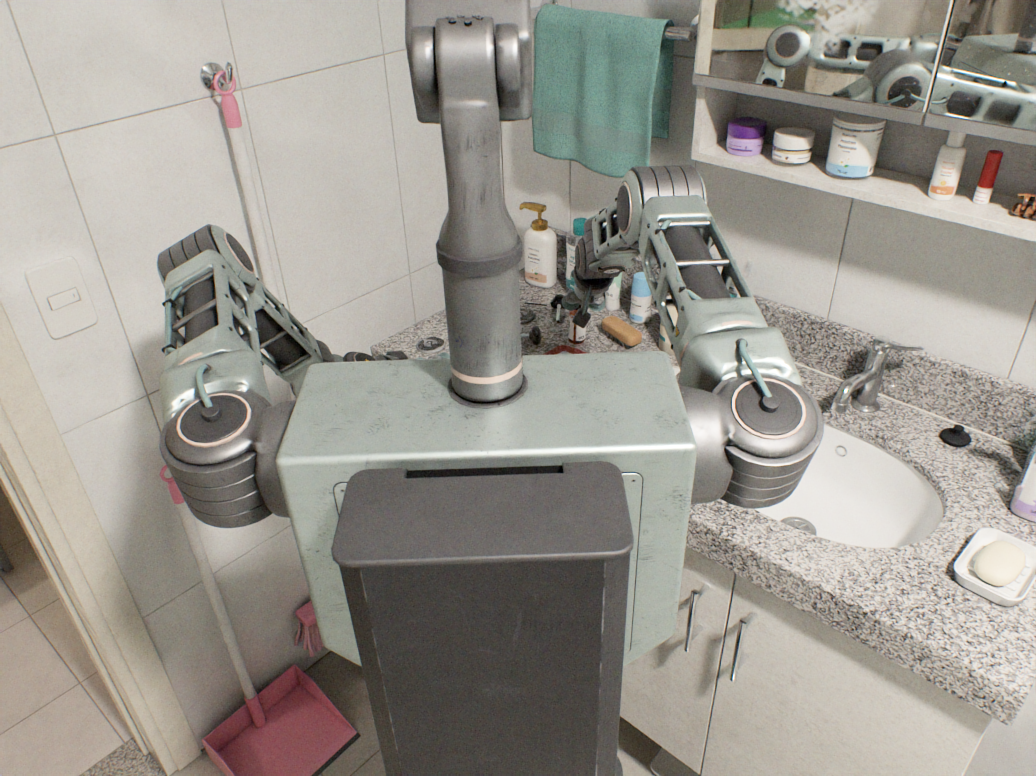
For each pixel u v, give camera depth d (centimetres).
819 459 143.8
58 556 139.5
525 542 53.0
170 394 76.0
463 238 59.0
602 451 62.4
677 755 154.5
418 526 54.5
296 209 149.2
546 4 149.4
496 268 60.3
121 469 142.5
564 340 161.3
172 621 163.5
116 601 150.8
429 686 59.7
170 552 156.8
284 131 141.5
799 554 112.6
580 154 157.0
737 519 118.6
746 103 137.1
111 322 131.3
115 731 188.2
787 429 70.4
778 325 151.0
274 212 146.0
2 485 138.7
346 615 72.5
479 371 65.5
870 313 139.7
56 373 127.8
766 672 126.2
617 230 110.9
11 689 198.3
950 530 115.5
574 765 65.9
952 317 130.4
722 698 136.9
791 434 70.3
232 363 78.7
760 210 145.4
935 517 125.0
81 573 144.0
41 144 114.4
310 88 142.1
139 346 136.4
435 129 166.6
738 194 147.0
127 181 125.0
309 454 62.8
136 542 150.3
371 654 58.4
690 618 126.1
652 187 94.3
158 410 143.5
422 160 167.1
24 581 227.3
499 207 58.3
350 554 52.6
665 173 95.5
